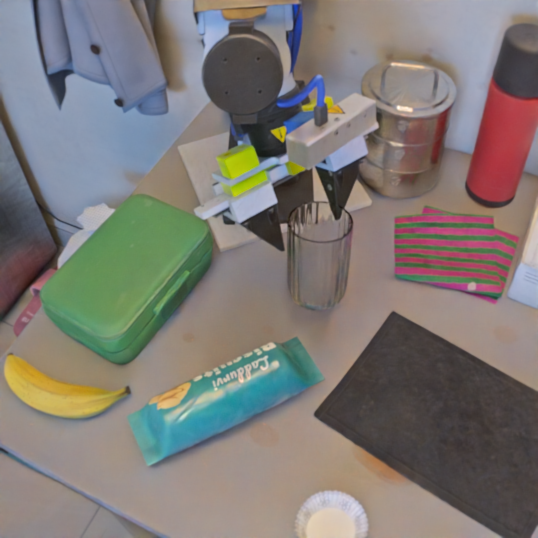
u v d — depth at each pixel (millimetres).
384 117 795
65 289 733
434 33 833
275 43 493
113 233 784
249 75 459
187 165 950
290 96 549
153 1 986
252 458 674
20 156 1583
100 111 1295
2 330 1680
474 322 767
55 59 923
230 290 814
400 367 729
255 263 840
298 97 515
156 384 734
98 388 707
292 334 769
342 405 703
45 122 1416
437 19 814
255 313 791
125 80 946
